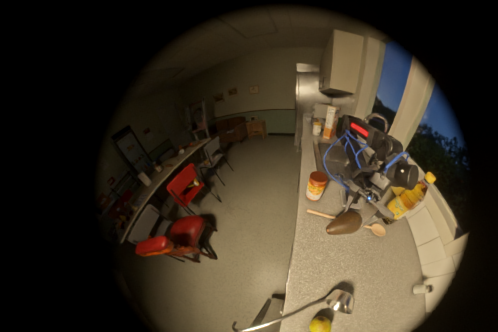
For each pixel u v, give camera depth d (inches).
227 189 68.53
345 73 24.31
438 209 6.27
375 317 5.08
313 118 44.71
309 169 22.45
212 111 107.11
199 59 35.66
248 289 32.36
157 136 73.44
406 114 11.31
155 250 13.66
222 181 74.25
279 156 93.26
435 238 5.88
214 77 70.25
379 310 5.51
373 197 8.99
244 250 43.38
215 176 78.91
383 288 7.23
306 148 29.12
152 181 35.81
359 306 6.67
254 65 63.53
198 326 17.30
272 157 92.50
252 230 49.91
